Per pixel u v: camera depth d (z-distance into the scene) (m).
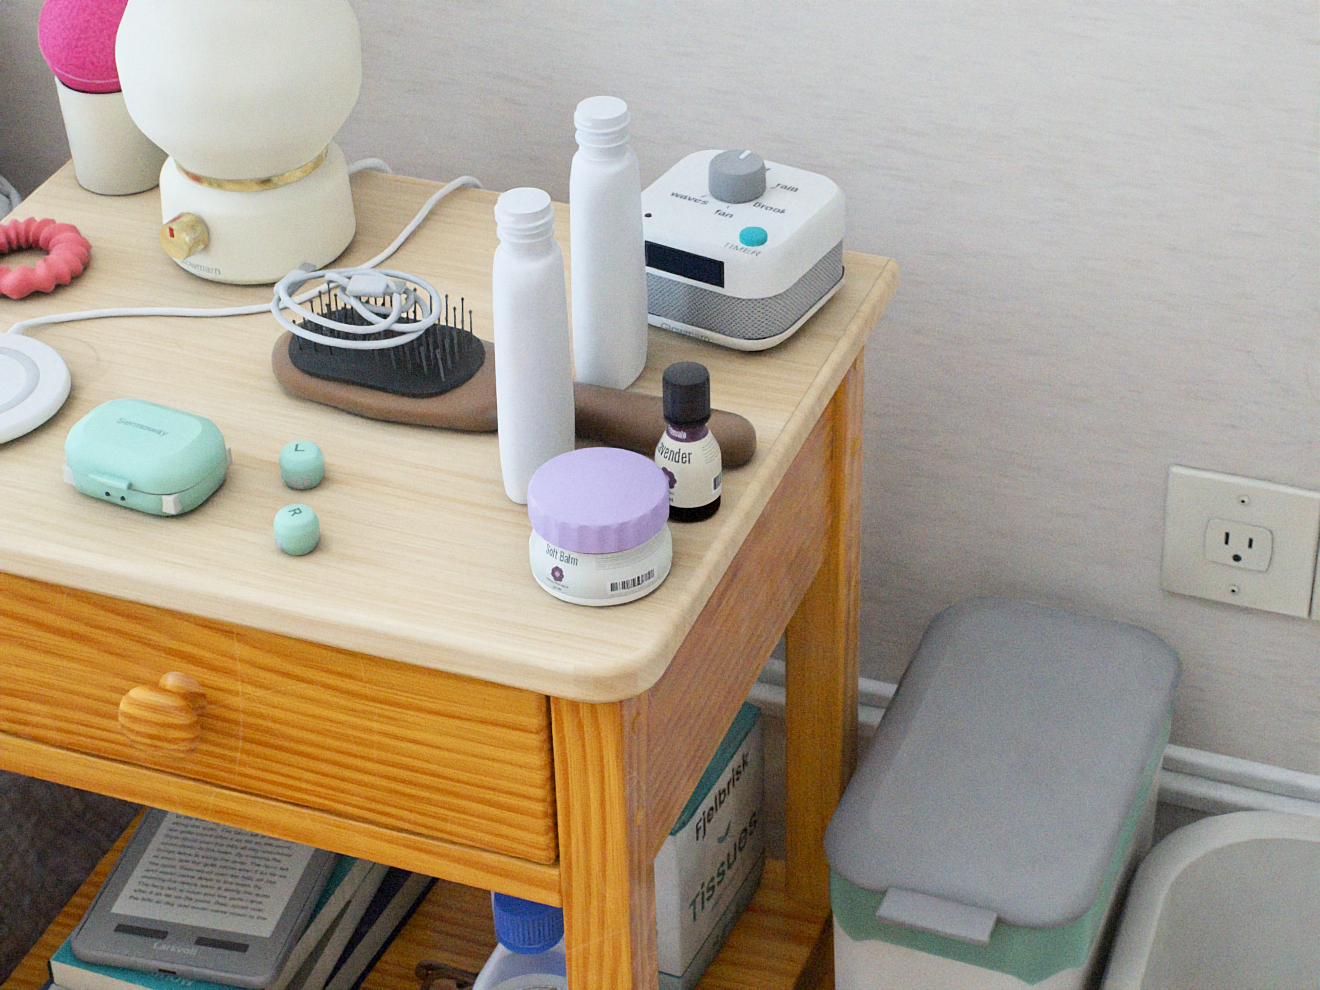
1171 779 1.668
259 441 1.285
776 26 1.511
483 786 1.222
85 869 1.644
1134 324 1.531
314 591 1.192
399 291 1.281
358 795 1.254
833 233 1.341
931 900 1.411
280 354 1.316
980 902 1.406
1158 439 1.565
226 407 1.308
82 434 1.240
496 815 1.229
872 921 1.443
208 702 1.256
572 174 1.255
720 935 1.570
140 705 1.232
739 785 1.542
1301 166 1.446
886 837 1.434
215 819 1.300
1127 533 1.606
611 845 1.214
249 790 1.278
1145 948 1.478
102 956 1.473
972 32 1.472
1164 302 1.517
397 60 1.611
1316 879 1.556
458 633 1.166
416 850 1.262
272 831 1.290
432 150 1.636
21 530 1.233
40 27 1.432
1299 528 1.556
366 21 1.604
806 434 1.303
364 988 1.560
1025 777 1.469
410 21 1.593
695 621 1.265
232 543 1.221
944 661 1.548
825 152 1.542
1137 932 1.488
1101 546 1.617
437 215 1.449
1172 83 1.447
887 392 1.613
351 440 1.283
